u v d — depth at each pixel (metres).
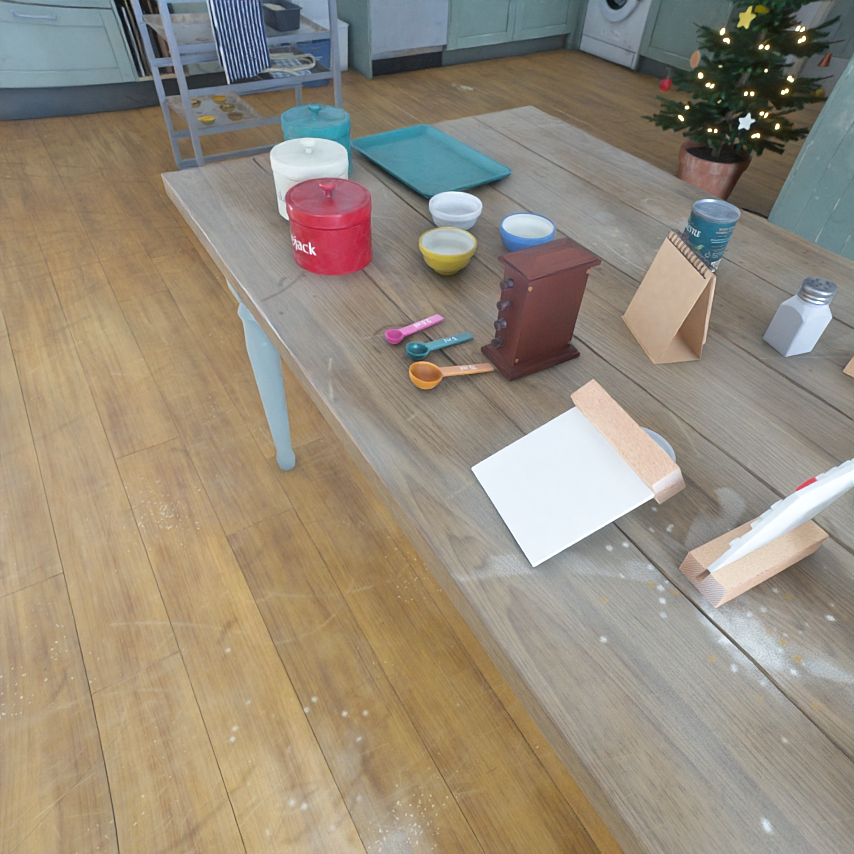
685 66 4.150
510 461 0.639
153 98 3.635
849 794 0.453
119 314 2.177
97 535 1.521
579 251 0.703
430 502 0.622
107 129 3.376
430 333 0.831
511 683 0.524
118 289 2.288
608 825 0.455
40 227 2.591
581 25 4.750
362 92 3.984
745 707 0.489
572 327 0.773
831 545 0.603
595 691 0.493
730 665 0.513
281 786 1.144
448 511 0.615
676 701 0.490
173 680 1.275
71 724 1.211
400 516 0.631
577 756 0.460
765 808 0.441
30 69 3.253
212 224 1.022
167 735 1.200
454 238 0.956
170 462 1.697
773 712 0.487
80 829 1.096
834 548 0.601
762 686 0.501
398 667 1.308
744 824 0.434
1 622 1.355
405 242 1.006
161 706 1.238
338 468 1.700
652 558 0.585
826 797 0.450
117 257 2.447
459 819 1.116
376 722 1.229
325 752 1.187
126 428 1.783
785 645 0.527
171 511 1.579
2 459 1.684
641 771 0.453
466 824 1.111
